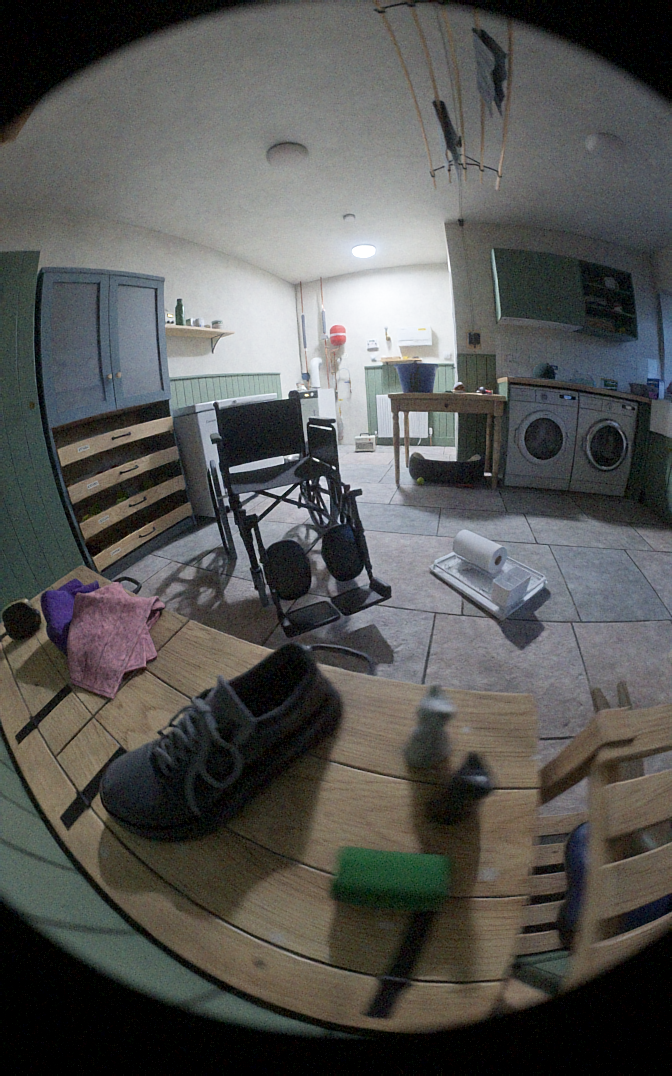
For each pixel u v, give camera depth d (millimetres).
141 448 1857
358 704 310
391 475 2765
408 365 2114
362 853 124
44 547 893
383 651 925
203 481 1905
